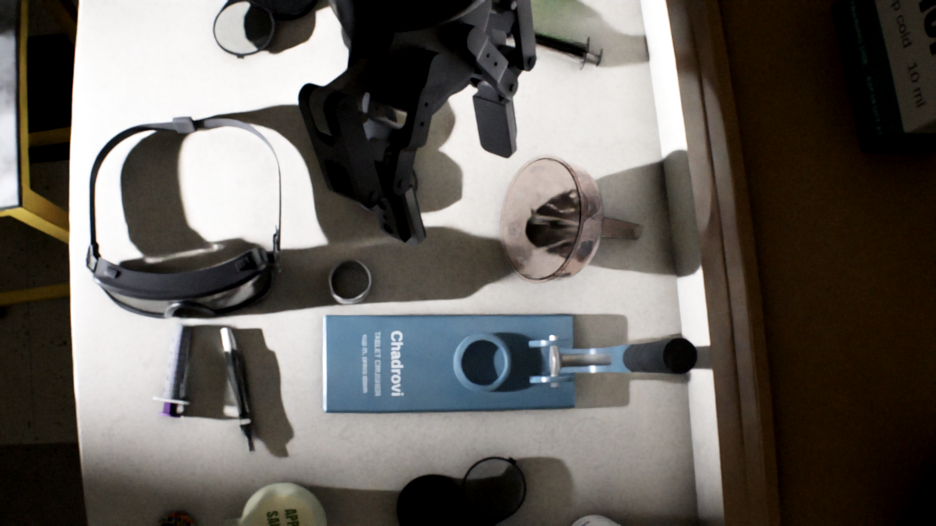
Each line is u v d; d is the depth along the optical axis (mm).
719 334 266
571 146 789
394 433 718
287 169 730
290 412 702
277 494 645
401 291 737
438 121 765
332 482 701
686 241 763
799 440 257
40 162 1516
